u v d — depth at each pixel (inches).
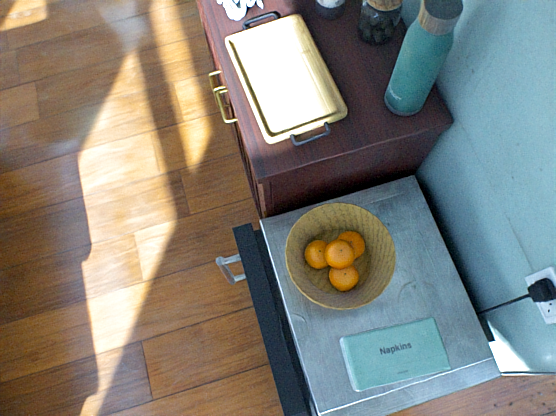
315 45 35.50
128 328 61.87
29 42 78.36
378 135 33.62
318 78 35.16
